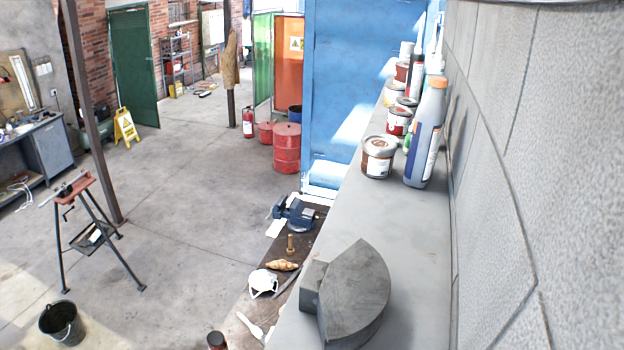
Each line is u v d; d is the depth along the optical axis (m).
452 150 0.779
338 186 3.609
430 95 0.649
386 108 1.144
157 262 2.774
